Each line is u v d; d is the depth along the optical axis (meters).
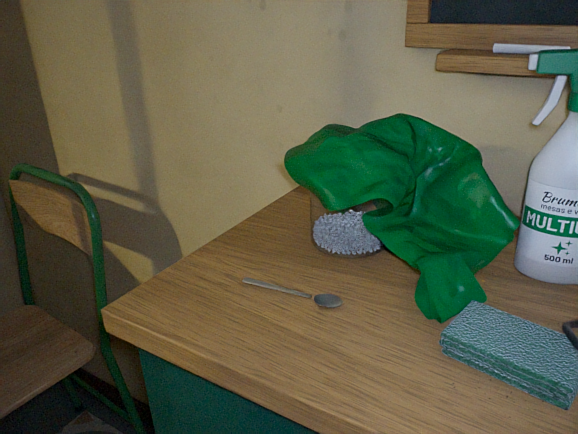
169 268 0.587
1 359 1.115
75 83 1.103
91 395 1.624
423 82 0.692
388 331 0.468
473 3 0.609
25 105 1.241
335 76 0.760
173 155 1.019
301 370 0.425
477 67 0.577
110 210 1.211
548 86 0.611
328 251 0.612
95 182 1.201
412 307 0.502
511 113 0.646
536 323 0.472
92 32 1.013
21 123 1.282
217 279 0.561
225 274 0.571
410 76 0.699
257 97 0.853
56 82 1.138
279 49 0.795
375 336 0.462
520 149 0.656
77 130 1.163
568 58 0.456
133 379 1.470
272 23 0.784
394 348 0.446
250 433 0.488
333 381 0.412
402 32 0.682
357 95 0.752
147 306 0.517
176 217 1.086
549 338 0.418
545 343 0.413
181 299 0.527
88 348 1.141
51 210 1.165
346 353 0.442
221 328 0.480
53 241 1.420
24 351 1.138
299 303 0.514
